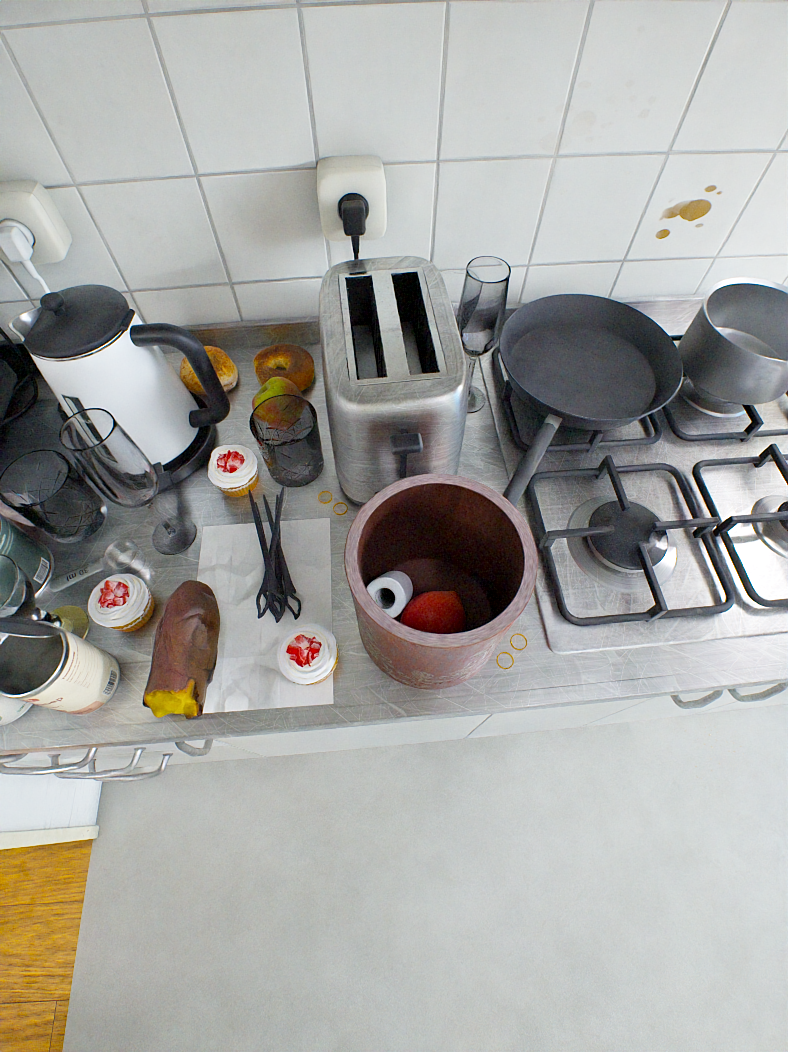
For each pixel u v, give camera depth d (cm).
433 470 60.3
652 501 66.1
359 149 59.1
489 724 101.8
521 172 62.8
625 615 56.7
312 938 114.2
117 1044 104.7
